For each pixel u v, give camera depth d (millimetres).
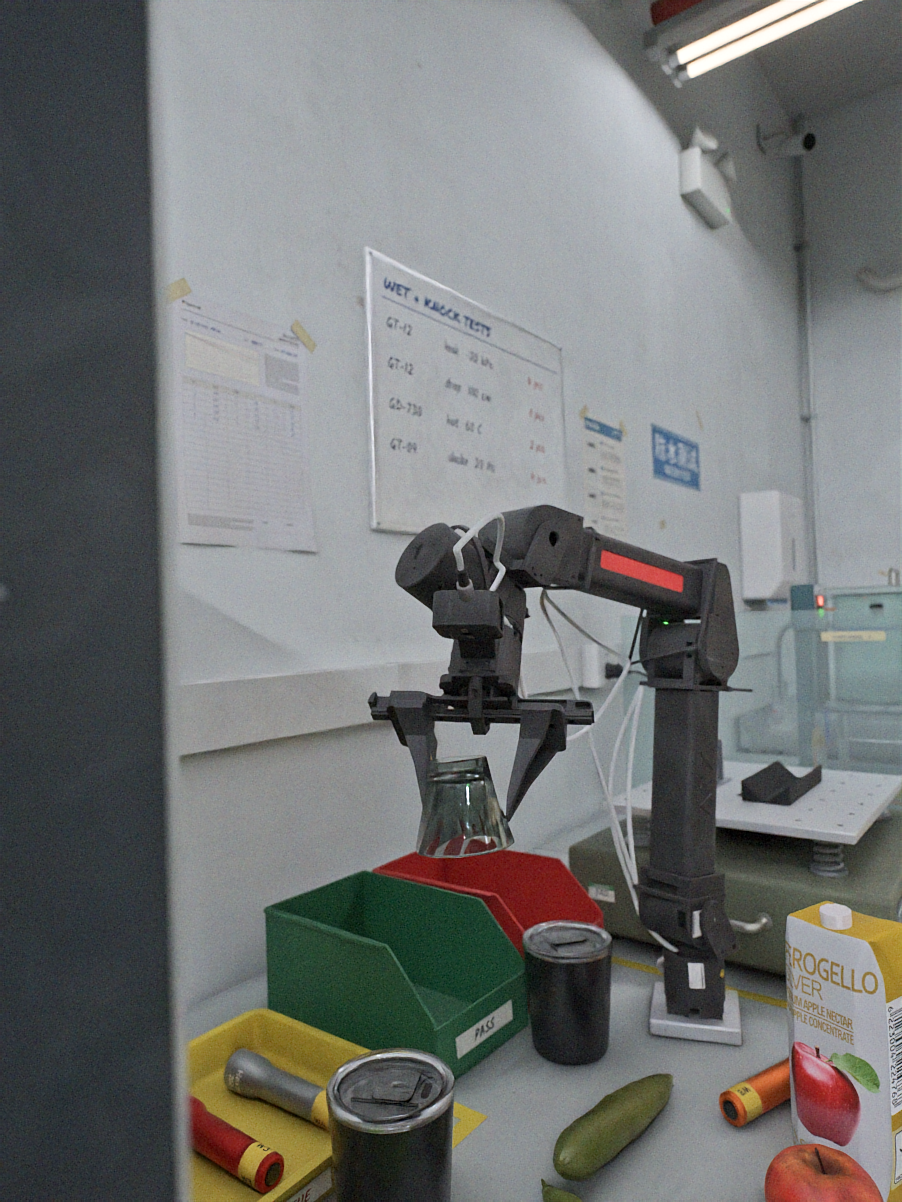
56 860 100
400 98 1257
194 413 932
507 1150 624
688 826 781
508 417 1452
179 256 924
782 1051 752
